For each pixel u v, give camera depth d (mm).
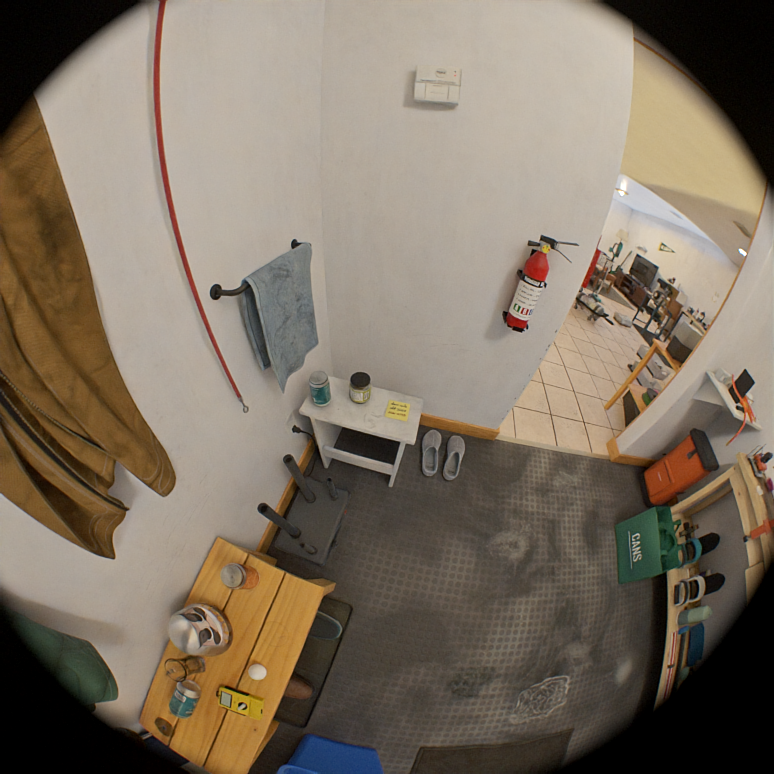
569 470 1150
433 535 959
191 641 238
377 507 1057
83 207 133
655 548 493
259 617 399
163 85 120
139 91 96
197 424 471
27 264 82
